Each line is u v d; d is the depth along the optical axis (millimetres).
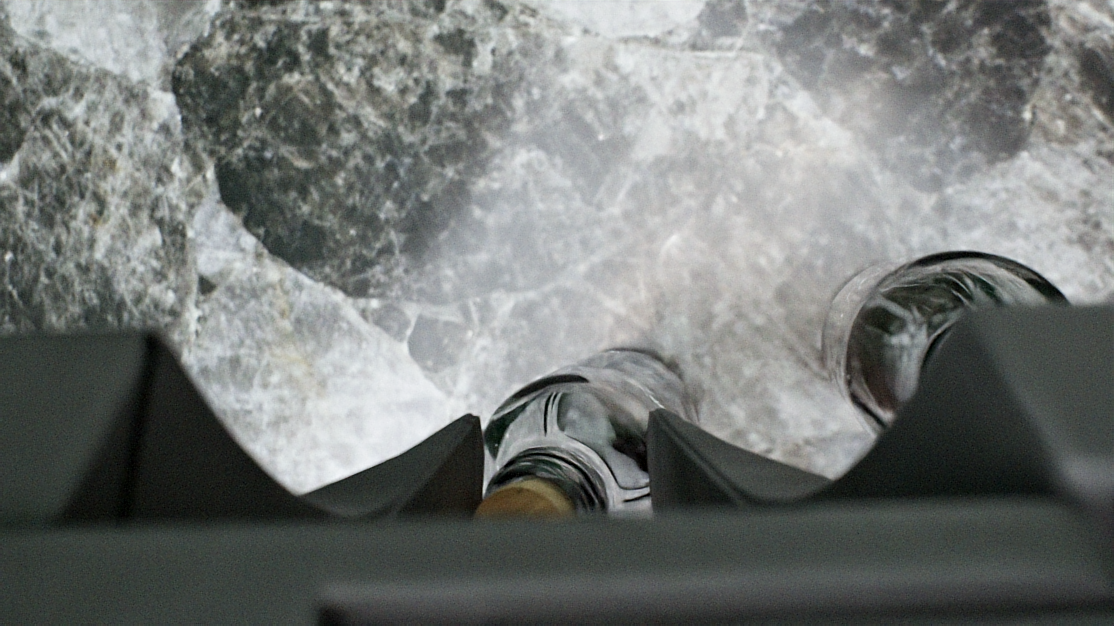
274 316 250
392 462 108
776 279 219
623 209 227
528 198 232
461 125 236
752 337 221
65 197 264
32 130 265
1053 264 205
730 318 222
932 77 209
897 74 211
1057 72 203
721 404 223
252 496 52
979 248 208
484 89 234
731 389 222
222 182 252
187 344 256
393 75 239
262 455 252
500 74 233
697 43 221
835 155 215
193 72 253
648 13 224
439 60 236
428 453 114
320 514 65
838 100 214
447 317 238
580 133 229
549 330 232
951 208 209
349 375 245
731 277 221
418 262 239
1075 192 203
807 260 217
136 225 258
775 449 220
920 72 210
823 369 217
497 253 234
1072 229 204
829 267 216
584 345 230
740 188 220
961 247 209
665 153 224
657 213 225
